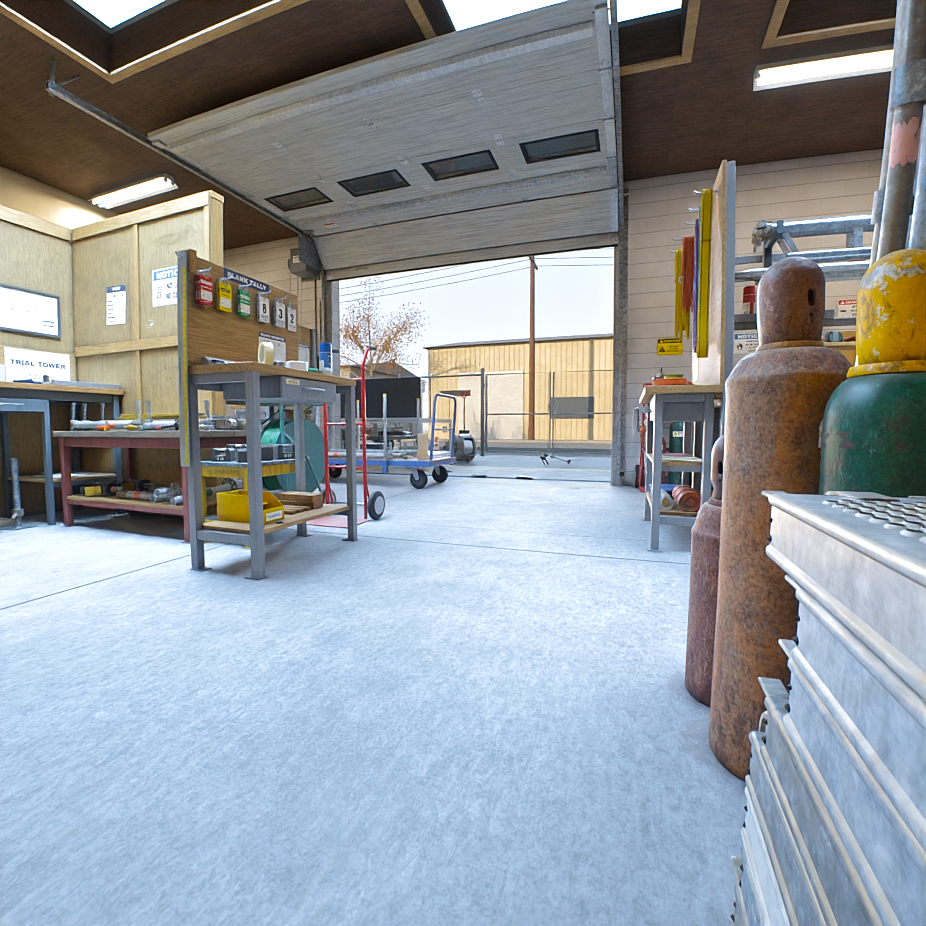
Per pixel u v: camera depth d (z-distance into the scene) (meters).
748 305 2.593
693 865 0.627
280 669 1.179
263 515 2.032
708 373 2.440
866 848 0.261
